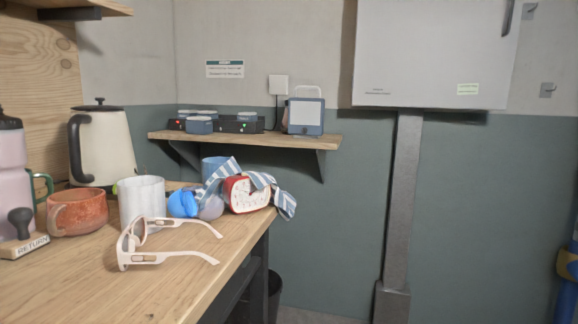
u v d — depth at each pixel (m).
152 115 1.464
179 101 1.646
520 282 1.413
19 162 0.529
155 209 0.570
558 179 1.298
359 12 1.183
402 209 1.416
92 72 1.128
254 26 1.477
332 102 1.458
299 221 1.614
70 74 0.891
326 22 1.397
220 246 0.534
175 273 0.452
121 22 1.243
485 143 1.338
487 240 1.412
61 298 0.392
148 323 0.353
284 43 1.459
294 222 1.622
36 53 0.796
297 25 1.429
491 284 1.445
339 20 1.382
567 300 1.254
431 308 1.535
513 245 1.390
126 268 0.457
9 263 0.468
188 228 0.602
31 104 0.792
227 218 0.655
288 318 1.639
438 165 1.400
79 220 0.537
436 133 1.377
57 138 0.866
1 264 0.465
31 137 0.798
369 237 1.541
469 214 1.409
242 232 0.590
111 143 0.756
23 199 0.540
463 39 1.119
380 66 1.202
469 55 1.124
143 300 0.392
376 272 1.568
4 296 0.393
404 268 1.467
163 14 1.491
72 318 0.358
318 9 1.394
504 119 1.303
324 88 1.455
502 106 1.130
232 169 0.758
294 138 1.303
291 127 1.287
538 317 1.423
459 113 1.339
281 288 1.483
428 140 1.390
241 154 1.620
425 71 1.168
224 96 1.581
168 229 0.596
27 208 0.492
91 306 0.379
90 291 0.407
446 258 1.471
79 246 0.524
